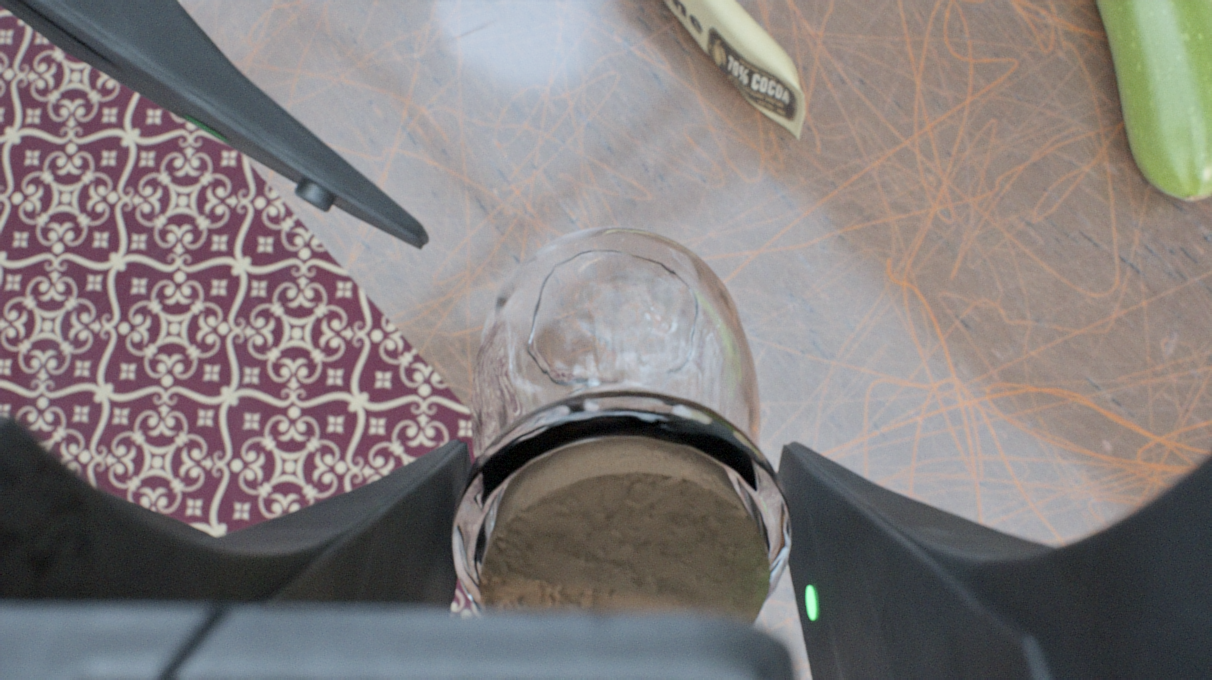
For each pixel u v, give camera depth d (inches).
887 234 16.86
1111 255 16.42
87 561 2.10
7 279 18.56
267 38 18.56
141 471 17.80
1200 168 14.99
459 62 18.08
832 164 17.11
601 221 17.42
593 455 5.29
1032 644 2.71
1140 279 16.32
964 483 16.21
